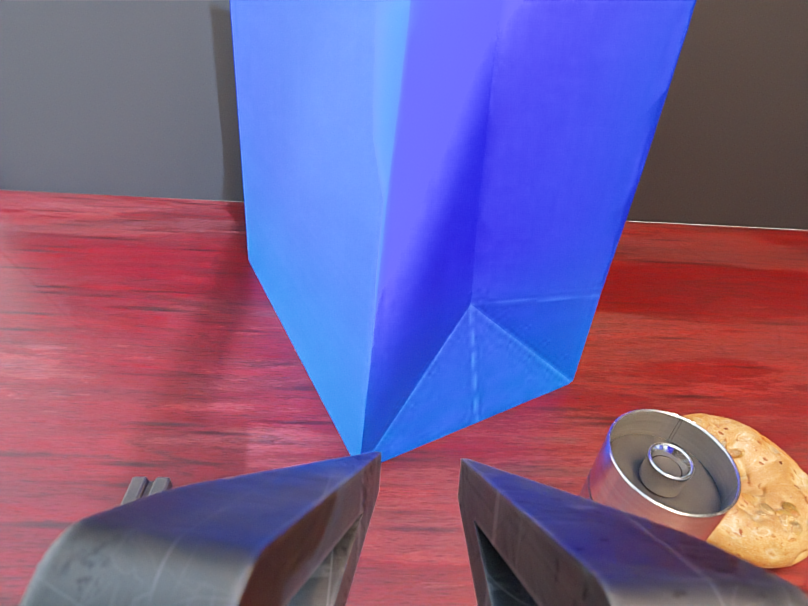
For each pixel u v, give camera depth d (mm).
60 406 339
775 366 413
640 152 274
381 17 187
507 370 350
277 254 382
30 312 408
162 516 57
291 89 282
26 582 255
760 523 272
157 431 329
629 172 280
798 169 554
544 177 279
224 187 558
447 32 199
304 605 86
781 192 571
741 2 458
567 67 247
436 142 224
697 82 499
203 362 378
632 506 184
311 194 287
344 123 231
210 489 70
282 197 340
